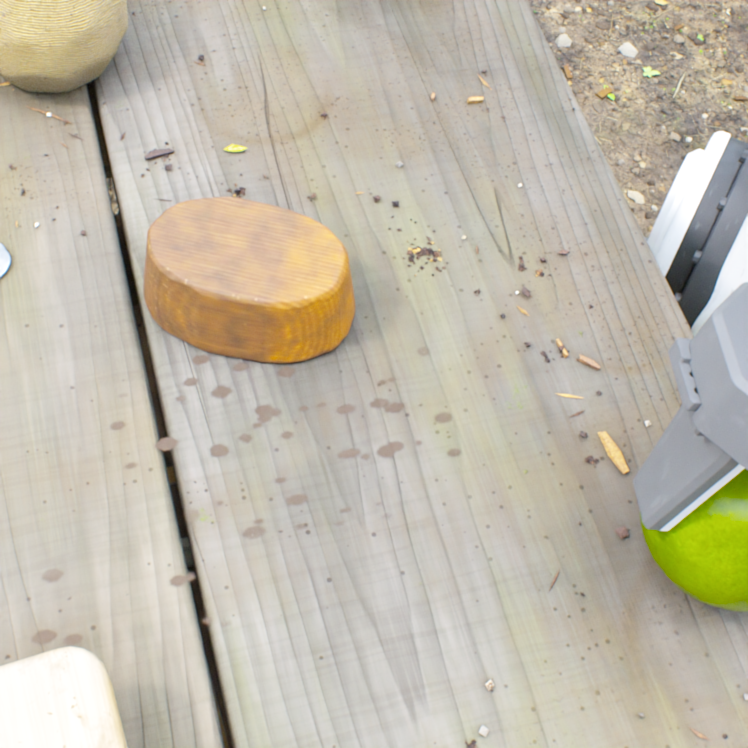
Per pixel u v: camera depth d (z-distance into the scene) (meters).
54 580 0.426
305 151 0.545
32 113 0.547
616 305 0.509
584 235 0.529
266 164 0.539
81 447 0.456
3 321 0.485
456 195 0.536
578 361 0.492
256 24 0.588
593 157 0.554
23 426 0.459
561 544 0.447
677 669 0.424
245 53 0.576
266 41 0.582
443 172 0.543
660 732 0.411
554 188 0.542
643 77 1.732
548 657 0.423
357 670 0.416
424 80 0.574
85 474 0.450
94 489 0.447
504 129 0.560
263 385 0.476
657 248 0.744
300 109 0.559
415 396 0.478
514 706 0.413
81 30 0.514
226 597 0.428
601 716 0.413
